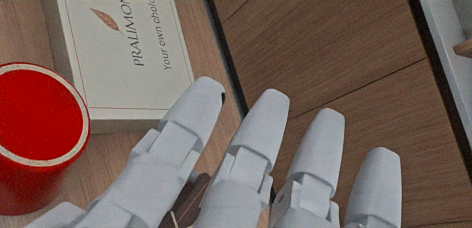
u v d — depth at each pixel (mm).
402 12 1076
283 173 1554
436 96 1051
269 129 94
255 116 96
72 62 277
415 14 1087
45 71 204
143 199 63
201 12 450
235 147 91
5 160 181
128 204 60
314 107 1372
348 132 1285
